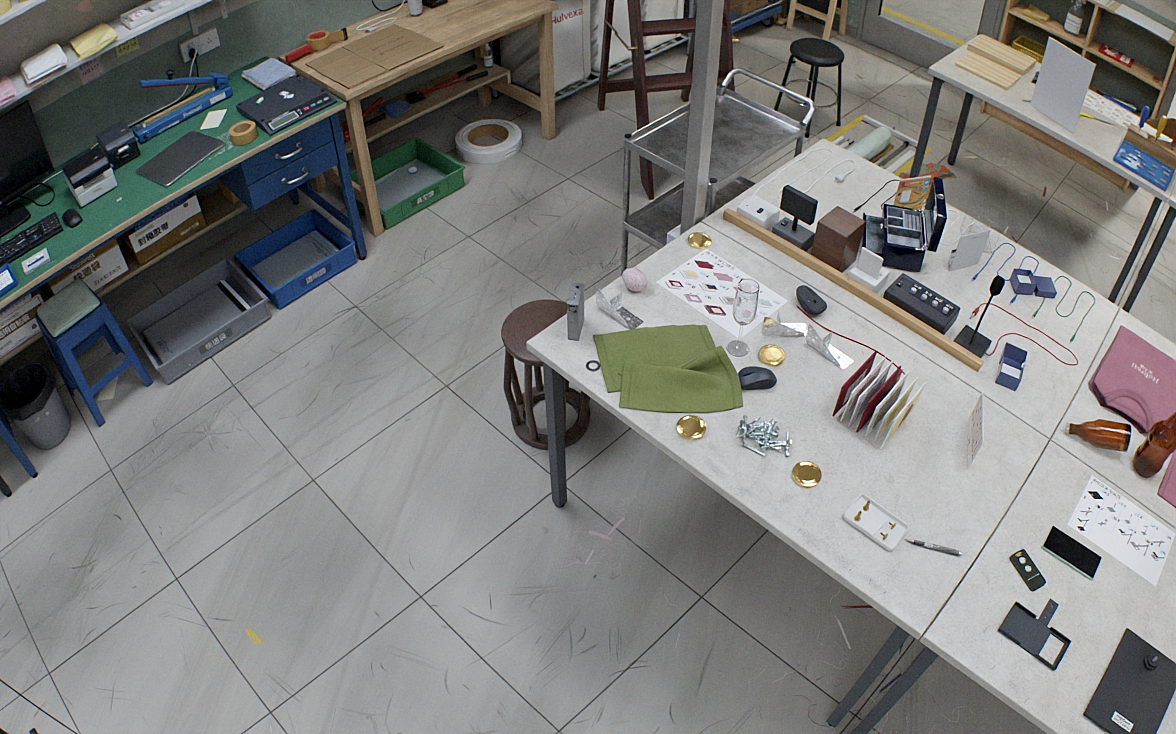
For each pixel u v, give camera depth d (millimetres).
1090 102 3183
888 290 2209
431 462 2826
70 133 2792
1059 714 1419
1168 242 3718
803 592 2477
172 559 2525
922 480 1847
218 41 3070
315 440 2884
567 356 2121
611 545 2607
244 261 3391
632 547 2602
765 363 2096
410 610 2443
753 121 2820
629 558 2574
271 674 2271
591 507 2707
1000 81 3204
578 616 2438
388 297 3384
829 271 2298
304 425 2930
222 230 3648
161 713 2144
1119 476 1825
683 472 2797
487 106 4413
